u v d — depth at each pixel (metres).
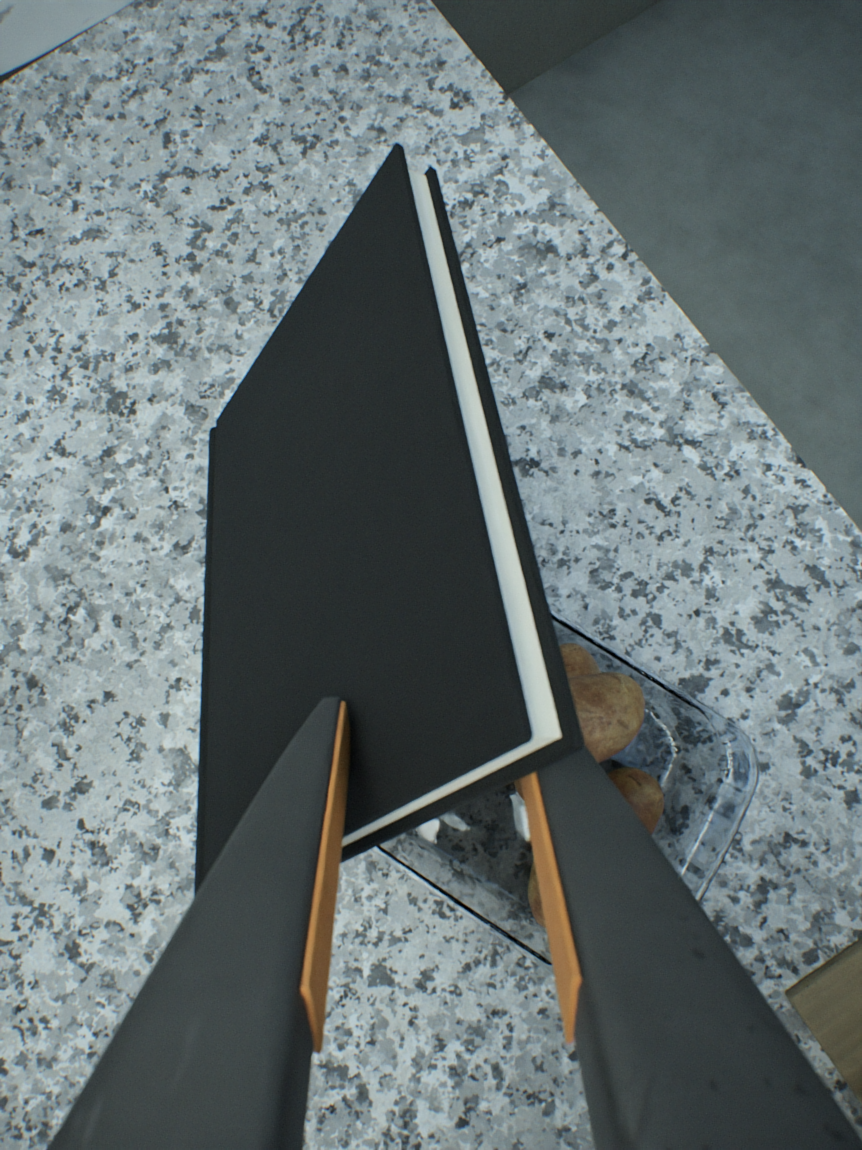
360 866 0.474
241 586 0.251
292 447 0.243
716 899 0.457
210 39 0.586
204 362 0.540
